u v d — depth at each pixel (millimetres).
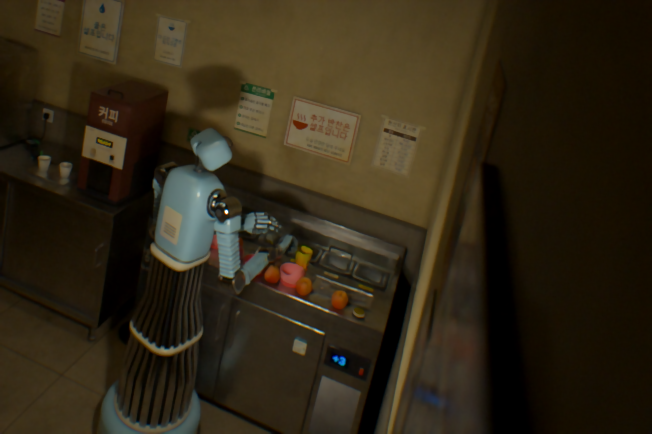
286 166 3356
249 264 2579
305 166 3315
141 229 3506
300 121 3283
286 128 3327
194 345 2618
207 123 3503
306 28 3213
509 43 1055
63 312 3358
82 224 3272
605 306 248
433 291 1239
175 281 2495
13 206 3435
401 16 3025
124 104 3117
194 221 2415
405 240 3160
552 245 362
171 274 2468
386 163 3147
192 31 3463
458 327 527
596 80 361
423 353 1038
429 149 3058
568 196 355
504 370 357
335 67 3182
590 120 350
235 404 2903
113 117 3149
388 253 3146
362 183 3209
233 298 2848
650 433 198
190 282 2519
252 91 3372
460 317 532
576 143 369
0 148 3677
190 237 2427
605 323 244
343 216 3268
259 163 3414
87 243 3276
